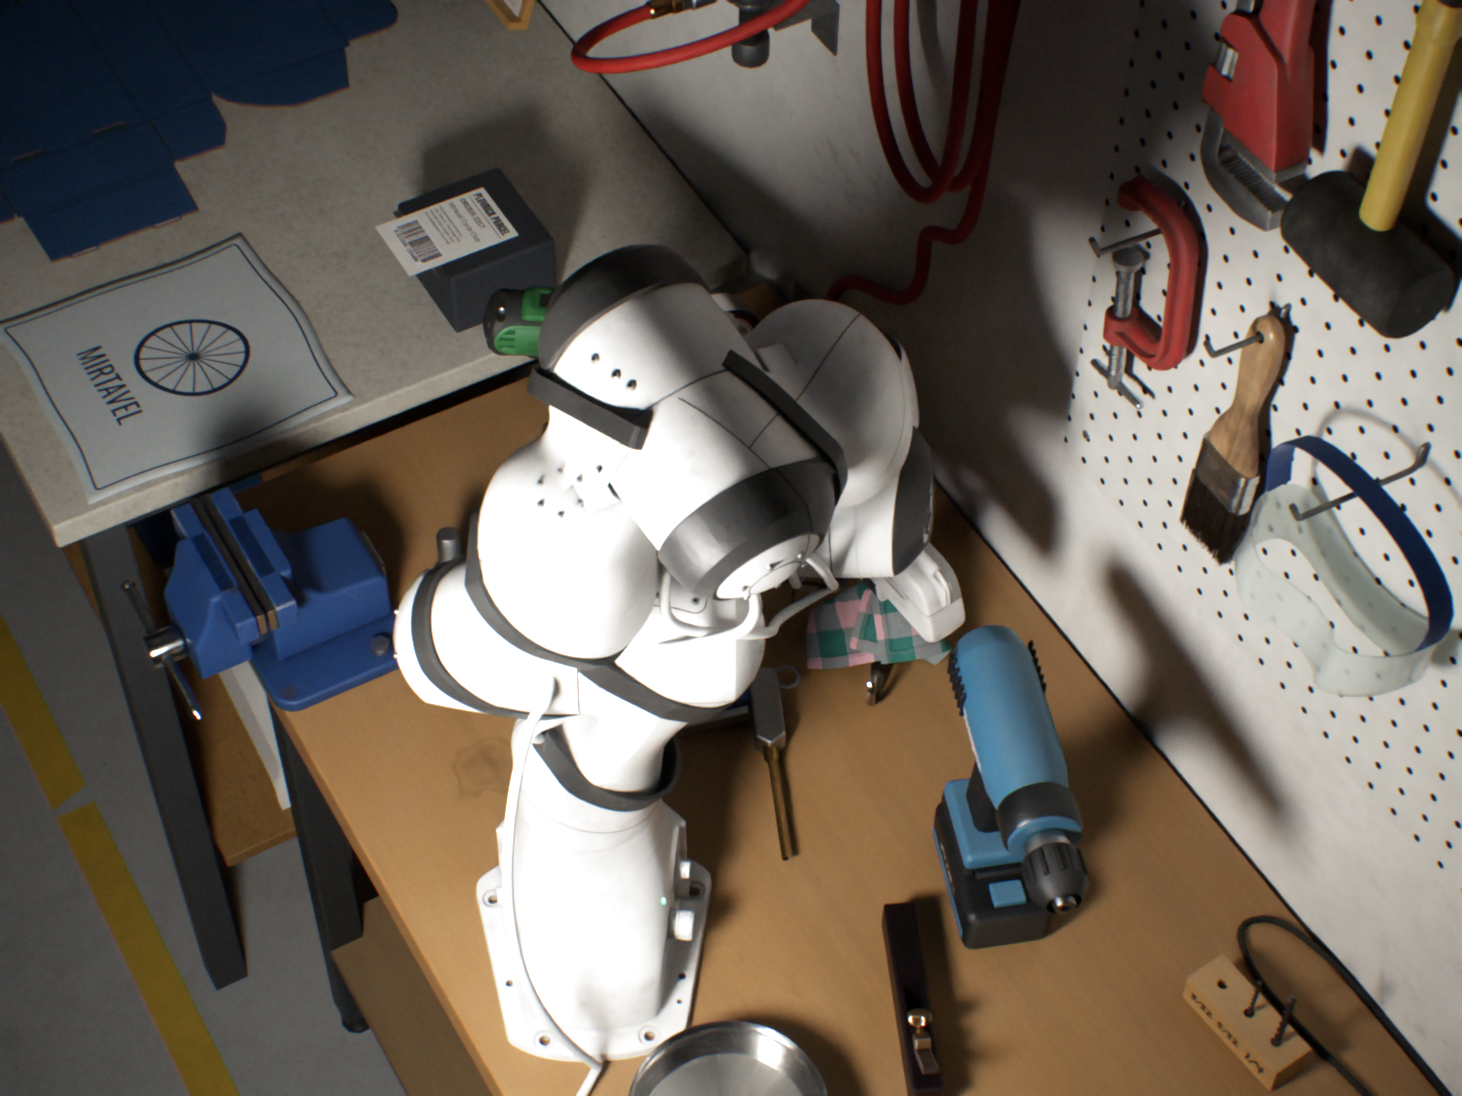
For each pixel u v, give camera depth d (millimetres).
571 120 2590
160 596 3009
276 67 2632
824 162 2241
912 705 2122
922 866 2020
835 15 2102
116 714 3204
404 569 2207
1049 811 1775
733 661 1703
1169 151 1696
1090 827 2046
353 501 2256
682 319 1423
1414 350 1540
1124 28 1727
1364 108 1491
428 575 1708
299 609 2084
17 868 3055
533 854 1882
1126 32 1727
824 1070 1902
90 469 2274
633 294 1424
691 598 1700
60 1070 2883
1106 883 2012
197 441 2298
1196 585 1894
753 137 2358
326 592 2092
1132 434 1892
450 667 1688
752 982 1950
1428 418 1554
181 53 2644
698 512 1392
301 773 2500
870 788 2067
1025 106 1888
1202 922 1991
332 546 2128
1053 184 1896
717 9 2318
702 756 2085
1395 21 1435
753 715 2085
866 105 2123
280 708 2123
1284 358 1670
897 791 2066
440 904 1990
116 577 2364
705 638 1674
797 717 2112
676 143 2534
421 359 2370
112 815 3106
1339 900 1933
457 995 1938
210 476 2290
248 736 2881
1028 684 1849
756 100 2320
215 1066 2889
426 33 2675
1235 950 1975
